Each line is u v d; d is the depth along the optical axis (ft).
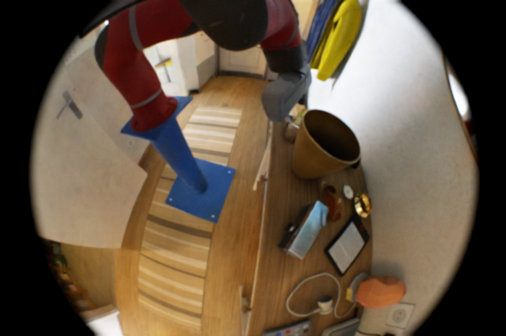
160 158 3.849
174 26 0.389
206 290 2.399
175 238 2.880
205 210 3.315
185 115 4.865
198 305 2.125
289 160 1.217
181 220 3.125
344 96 1.770
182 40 2.999
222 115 5.027
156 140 1.065
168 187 3.461
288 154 1.247
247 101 5.687
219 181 3.733
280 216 0.975
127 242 2.459
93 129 1.207
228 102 5.503
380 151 1.076
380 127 1.059
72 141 0.729
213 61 5.548
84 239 0.998
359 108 1.423
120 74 0.483
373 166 1.182
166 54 4.972
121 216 2.447
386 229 0.826
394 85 0.702
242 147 4.428
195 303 2.139
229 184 3.733
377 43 0.657
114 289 1.464
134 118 1.117
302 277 0.771
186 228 3.056
